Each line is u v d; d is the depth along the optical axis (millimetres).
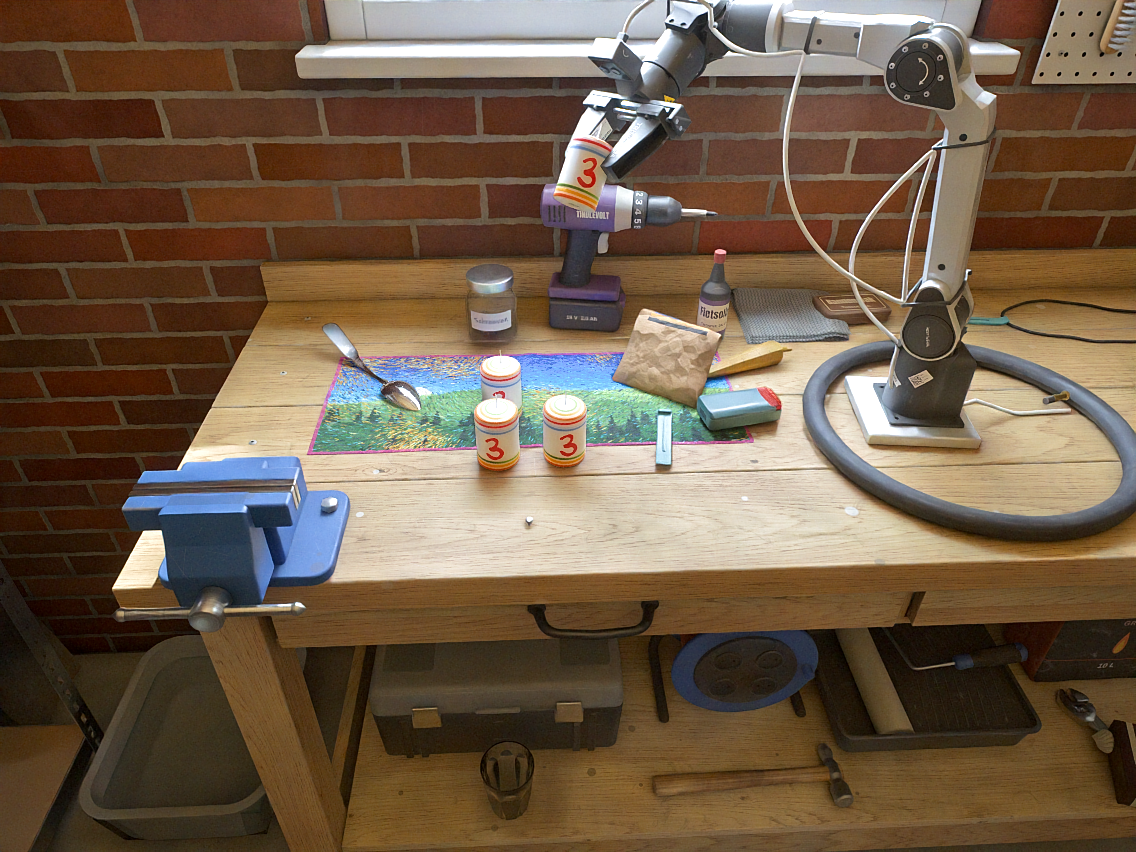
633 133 861
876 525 850
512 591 801
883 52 802
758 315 1214
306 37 1054
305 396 1042
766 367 1106
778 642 1238
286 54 1065
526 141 1148
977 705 1351
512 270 1243
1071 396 1022
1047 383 1048
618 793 1269
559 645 1281
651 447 959
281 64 1072
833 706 1325
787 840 1272
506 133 1140
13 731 1483
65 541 1565
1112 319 1224
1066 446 965
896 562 807
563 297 1164
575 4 1068
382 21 1069
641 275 1259
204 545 688
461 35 1084
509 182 1182
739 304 1236
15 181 1147
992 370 1102
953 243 856
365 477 911
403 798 1260
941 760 1317
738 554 815
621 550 818
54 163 1135
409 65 1025
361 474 915
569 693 1230
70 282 1243
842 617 925
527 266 1240
